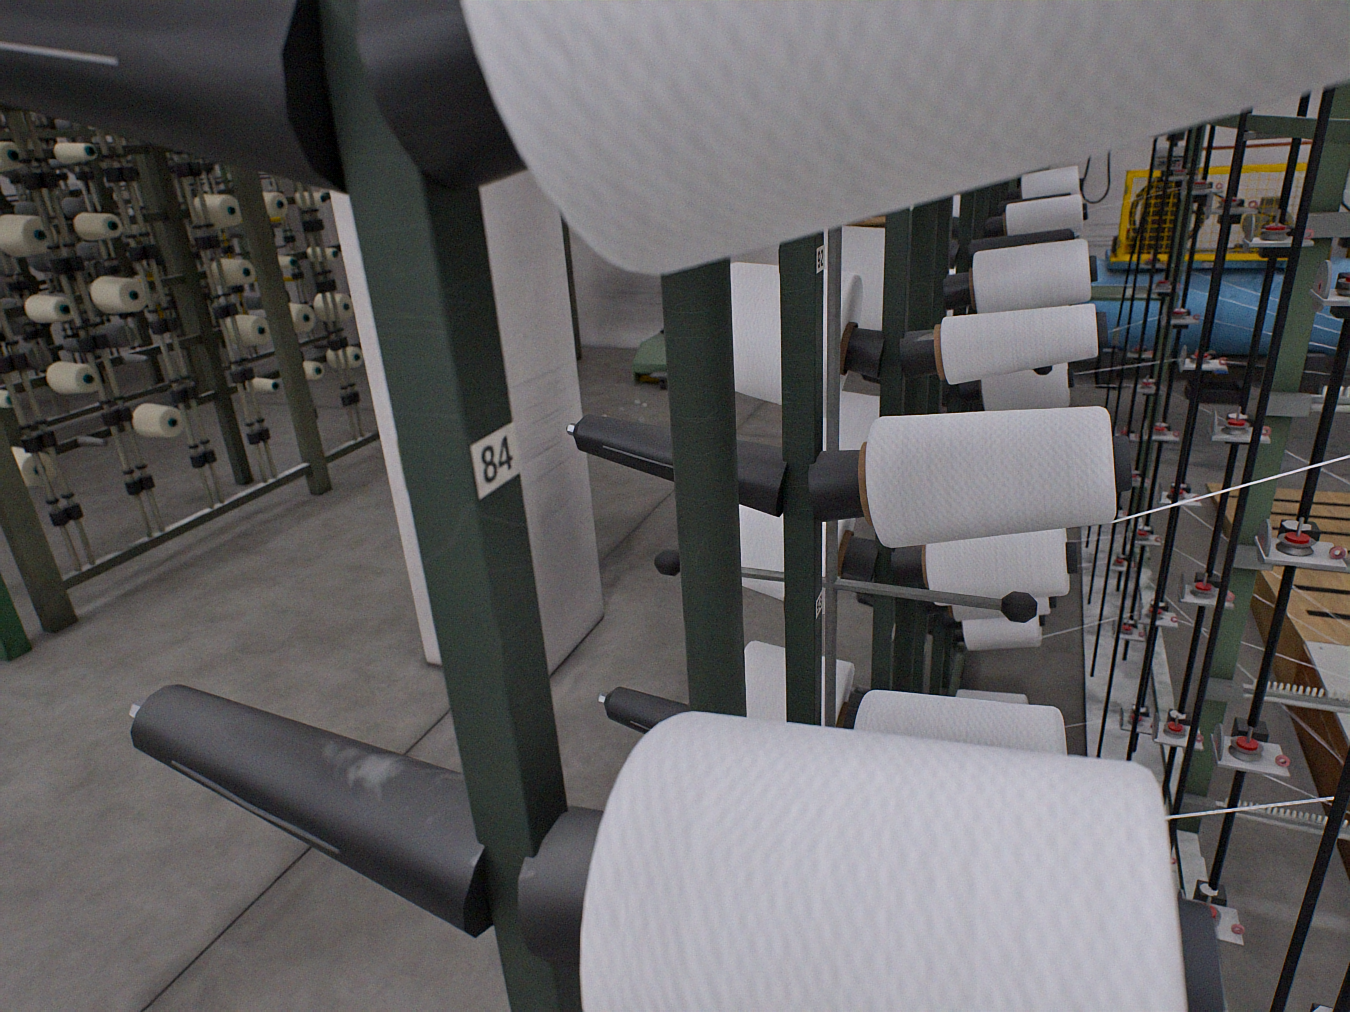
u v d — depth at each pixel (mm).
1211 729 1628
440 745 2356
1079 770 243
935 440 586
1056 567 989
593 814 321
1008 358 932
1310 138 982
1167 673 2208
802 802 248
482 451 251
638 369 5536
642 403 5226
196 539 3762
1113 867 212
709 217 175
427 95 194
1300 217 765
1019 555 1004
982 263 1271
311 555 3534
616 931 245
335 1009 1647
